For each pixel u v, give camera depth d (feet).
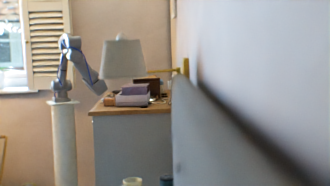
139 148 7.335
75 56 7.348
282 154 1.513
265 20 1.673
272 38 1.583
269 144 1.677
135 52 4.862
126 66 4.790
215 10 2.960
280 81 1.501
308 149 1.258
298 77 1.317
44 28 9.519
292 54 1.366
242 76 2.131
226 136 1.453
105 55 4.876
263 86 1.732
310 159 1.247
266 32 1.663
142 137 7.317
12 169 10.430
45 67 9.642
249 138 2.026
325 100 1.122
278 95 1.531
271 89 1.617
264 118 1.736
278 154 1.562
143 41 10.217
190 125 2.175
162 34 10.214
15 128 10.333
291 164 1.420
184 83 3.315
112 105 7.721
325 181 1.148
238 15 2.184
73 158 8.960
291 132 1.404
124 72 4.779
